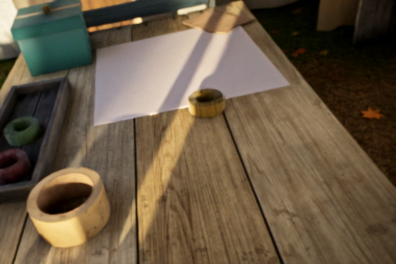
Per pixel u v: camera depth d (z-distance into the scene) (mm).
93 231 507
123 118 733
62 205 571
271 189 521
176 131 668
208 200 525
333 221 464
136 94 799
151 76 851
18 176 622
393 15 2262
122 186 579
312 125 613
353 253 427
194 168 583
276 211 490
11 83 954
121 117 737
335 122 609
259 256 444
